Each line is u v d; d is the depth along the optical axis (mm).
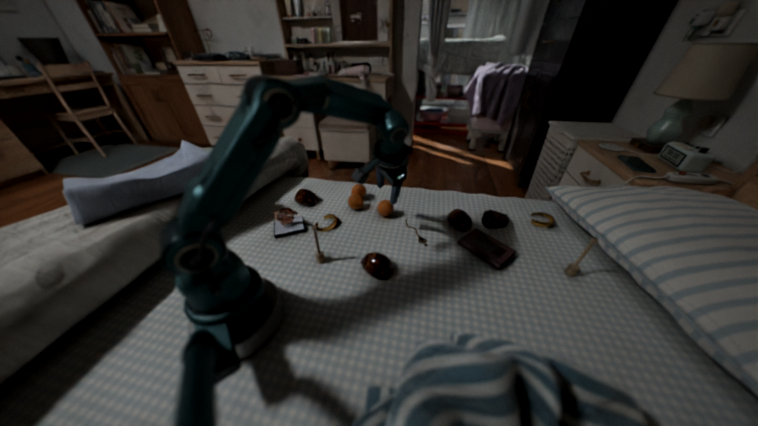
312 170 2218
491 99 2240
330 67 2054
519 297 495
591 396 275
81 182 562
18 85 1988
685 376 376
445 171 2170
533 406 264
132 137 2723
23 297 363
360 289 517
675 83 912
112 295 482
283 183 911
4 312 347
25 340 359
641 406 347
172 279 545
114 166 2331
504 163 2299
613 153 1043
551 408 252
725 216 508
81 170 2264
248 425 333
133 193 523
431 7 1919
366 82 1743
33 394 366
